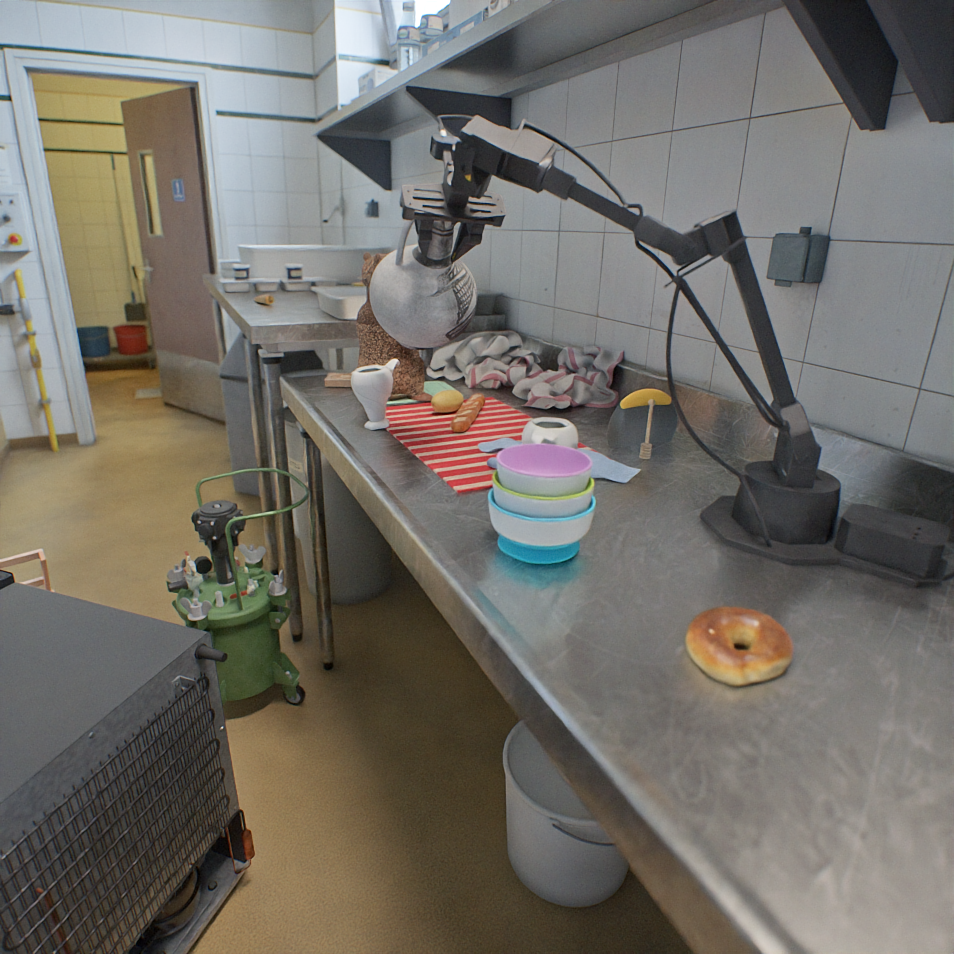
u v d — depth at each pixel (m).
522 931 1.223
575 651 0.621
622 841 0.468
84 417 3.790
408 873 1.331
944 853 0.418
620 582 0.746
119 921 0.924
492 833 1.428
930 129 0.843
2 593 1.181
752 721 0.534
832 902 0.386
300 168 3.856
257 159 3.737
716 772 0.482
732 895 0.383
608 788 0.476
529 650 0.616
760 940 0.358
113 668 0.991
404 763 1.612
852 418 1.006
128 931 0.944
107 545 2.655
